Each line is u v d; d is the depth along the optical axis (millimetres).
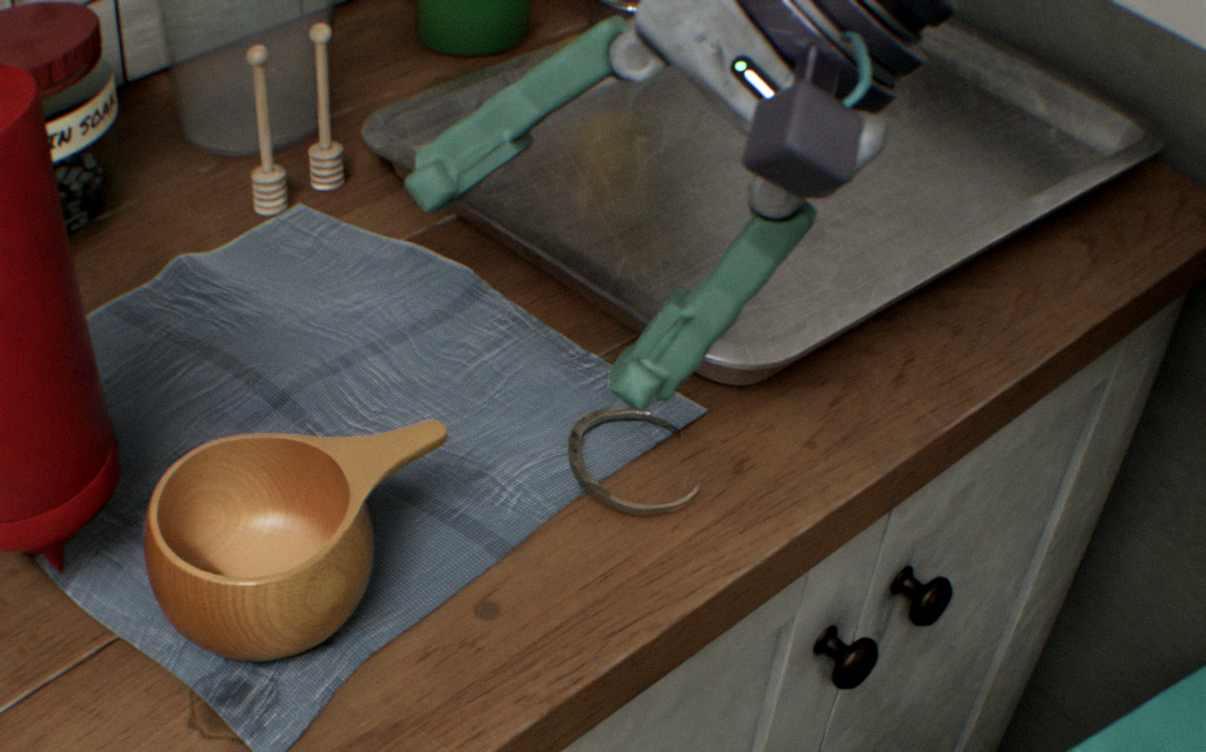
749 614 725
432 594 616
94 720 567
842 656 803
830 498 669
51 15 715
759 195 449
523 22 928
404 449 581
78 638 593
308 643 566
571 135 858
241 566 606
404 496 653
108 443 554
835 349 741
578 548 640
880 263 789
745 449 686
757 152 369
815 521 660
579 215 799
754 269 466
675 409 698
